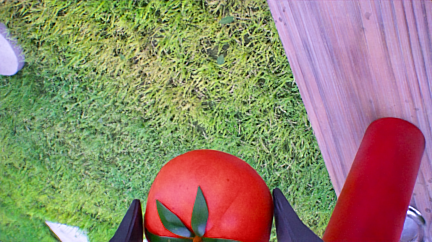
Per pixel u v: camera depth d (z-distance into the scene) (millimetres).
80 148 2302
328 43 427
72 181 2601
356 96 452
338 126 487
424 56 395
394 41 398
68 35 1796
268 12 1336
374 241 359
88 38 1728
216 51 1534
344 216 378
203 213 192
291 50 450
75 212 2851
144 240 2718
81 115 2141
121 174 2303
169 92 1764
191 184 195
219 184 195
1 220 3561
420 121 439
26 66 2074
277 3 423
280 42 1376
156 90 1796
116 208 2591
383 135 433
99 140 2189
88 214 2825
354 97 454
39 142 2460
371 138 438
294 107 1525
